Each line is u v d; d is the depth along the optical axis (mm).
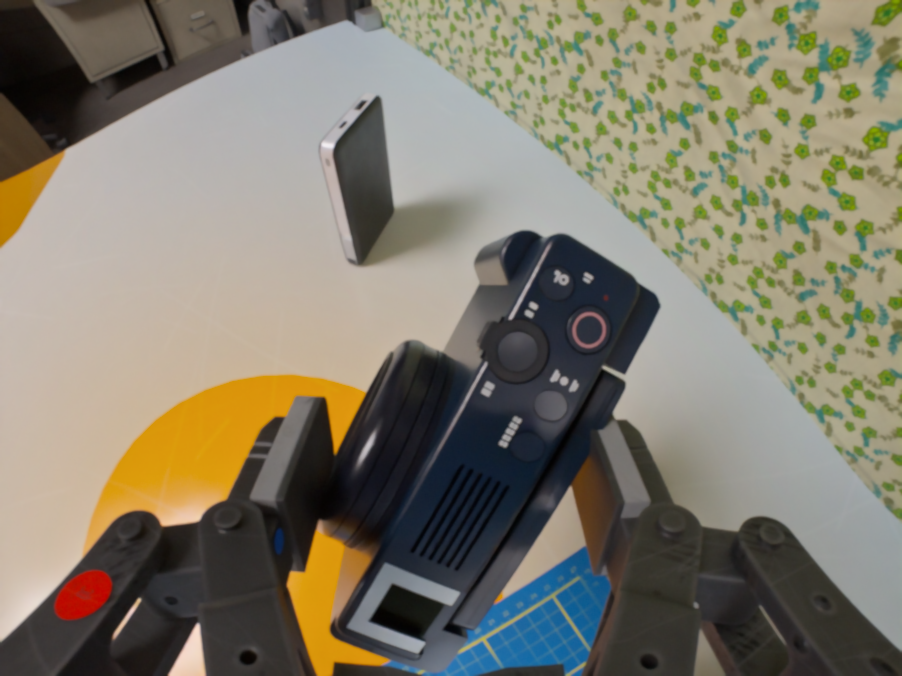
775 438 324
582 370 96
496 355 95
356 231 362
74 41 1655
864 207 223
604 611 82
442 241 411
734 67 251
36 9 1940
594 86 370
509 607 273
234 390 344
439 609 103
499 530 99
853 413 290
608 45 330
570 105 408
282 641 52
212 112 516
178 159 475
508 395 96
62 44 2080
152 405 336
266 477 88
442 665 106
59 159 495
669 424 333
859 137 207
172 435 325
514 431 96
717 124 289
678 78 295
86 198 453
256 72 557
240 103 521
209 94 538
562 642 261
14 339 363
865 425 283
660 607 57
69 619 54
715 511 300
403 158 462
